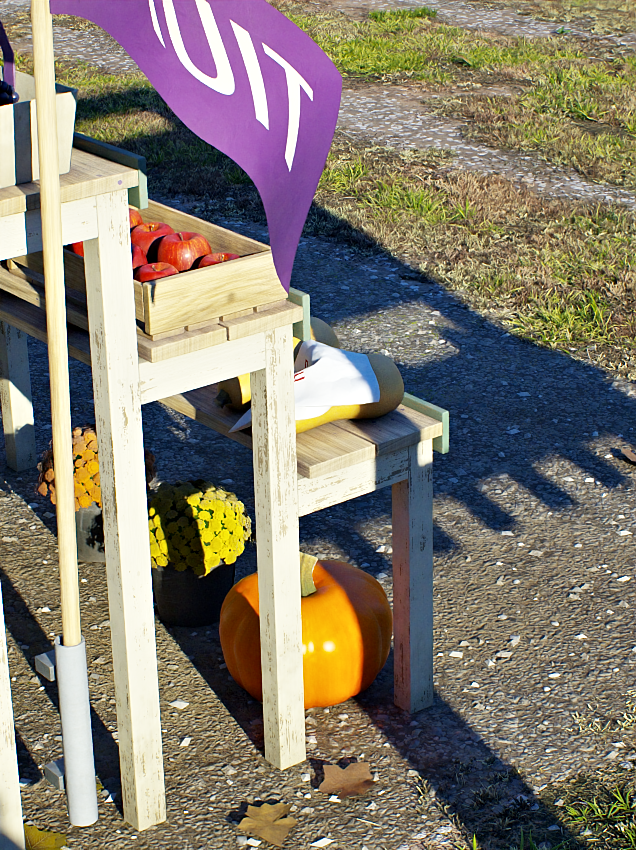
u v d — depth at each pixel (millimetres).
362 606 3086
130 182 2493
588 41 7231
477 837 2797
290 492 2814
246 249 2761
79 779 2640
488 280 4861
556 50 7088
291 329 2730
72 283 2732
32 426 3938
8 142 2415
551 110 6335
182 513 3290
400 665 3082
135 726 2767
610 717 3071
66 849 2791
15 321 3394
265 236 5268
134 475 2641
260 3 2117
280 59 2160
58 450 2465
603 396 4225
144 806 2819
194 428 4123
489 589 3457
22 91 2545
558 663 3224
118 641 2732
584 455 3955
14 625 3382
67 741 2622
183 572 3303
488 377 4337
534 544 3609
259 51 2158
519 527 3672
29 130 2427
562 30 7313
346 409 2910
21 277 2849
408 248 5139
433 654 3259
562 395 4235
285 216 2168
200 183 5637
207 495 3317
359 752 3000
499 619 3360
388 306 4757
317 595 3093
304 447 2869
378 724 3070
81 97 6612
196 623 3357
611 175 5660
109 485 2641
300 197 2155
